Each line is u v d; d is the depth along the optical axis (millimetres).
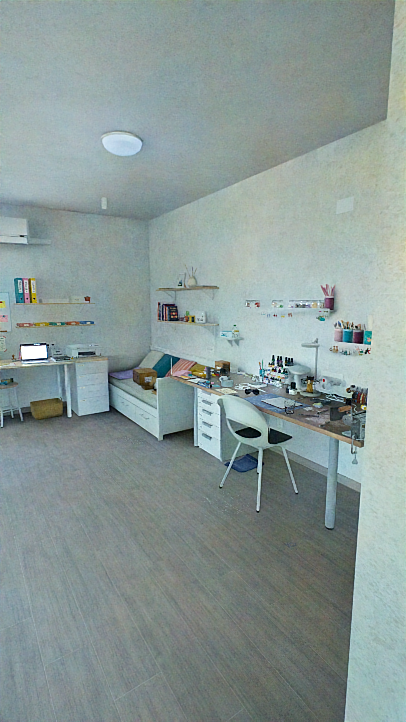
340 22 1634
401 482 760
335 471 2395
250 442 2720
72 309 5258
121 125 2589
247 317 3927
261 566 2132
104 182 3839
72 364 4912
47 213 4918
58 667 1550
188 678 1503
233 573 2078
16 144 2897
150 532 2448
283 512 2672
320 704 1404
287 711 1381
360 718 902
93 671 1532
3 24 1638
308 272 3191
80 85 2105
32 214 4823
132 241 5607
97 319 5473
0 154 3093
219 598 1905
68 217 5067
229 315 4189
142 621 1770
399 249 720
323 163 2965
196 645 1646
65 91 2165
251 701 1416
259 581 2018
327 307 2956
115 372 5450
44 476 3234
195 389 3755
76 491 2977
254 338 3863
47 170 3478
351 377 2927
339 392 3035
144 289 5817
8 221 4514
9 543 2343
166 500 2838
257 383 3421
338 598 1901
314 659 1580
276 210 3438
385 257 745
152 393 4320
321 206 3018
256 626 1740
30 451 3771
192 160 3244
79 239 5184
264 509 2711
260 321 3762
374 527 822
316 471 3303
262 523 2542
